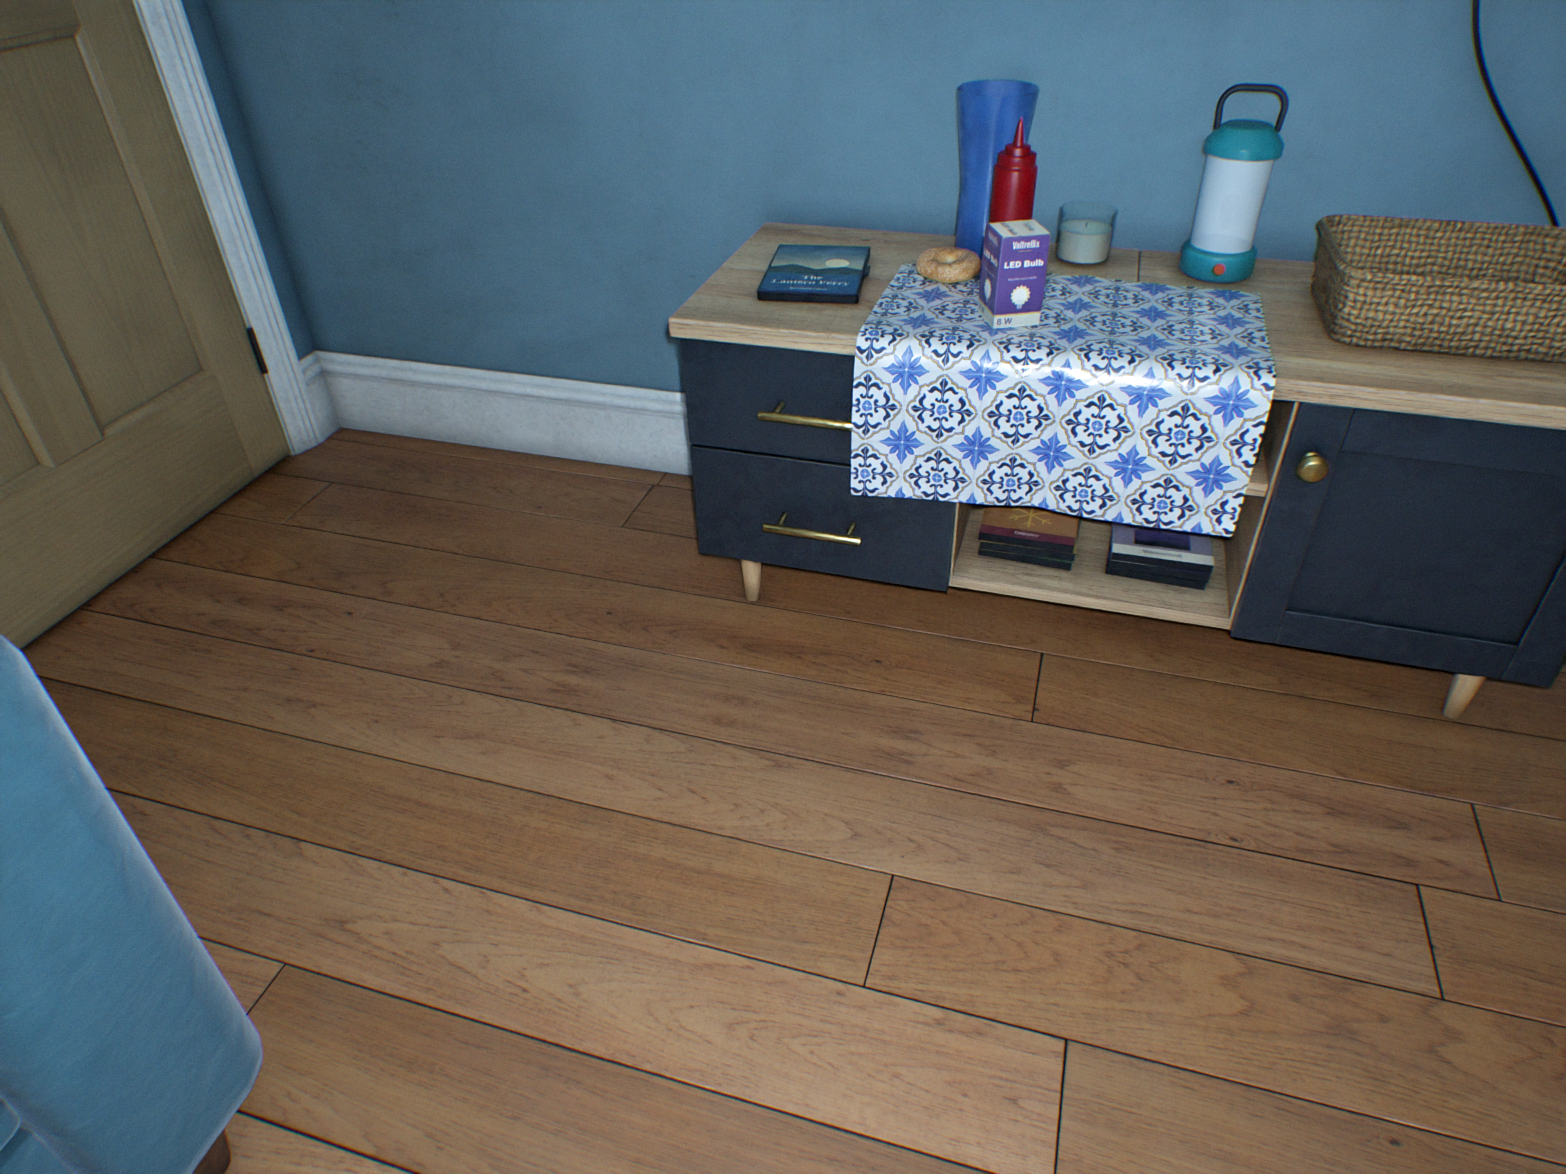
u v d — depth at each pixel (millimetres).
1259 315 1272
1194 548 1423
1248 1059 1017
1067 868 1211
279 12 1684
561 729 1419
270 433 2002
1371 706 1417
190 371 1810
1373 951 1112
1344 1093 988
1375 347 1186
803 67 1496
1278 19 1295
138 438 1718
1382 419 1132
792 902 1181
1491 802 1274
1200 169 1421
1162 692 1450
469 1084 1016
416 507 1899
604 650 1554
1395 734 1373
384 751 1392
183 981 810
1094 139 1438
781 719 1424
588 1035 1056
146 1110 793
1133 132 1419
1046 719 1412
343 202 1862
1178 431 1178
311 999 1095
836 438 1353
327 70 1719
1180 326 1250
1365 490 1192
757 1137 969
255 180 1869
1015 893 1184
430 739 1409
